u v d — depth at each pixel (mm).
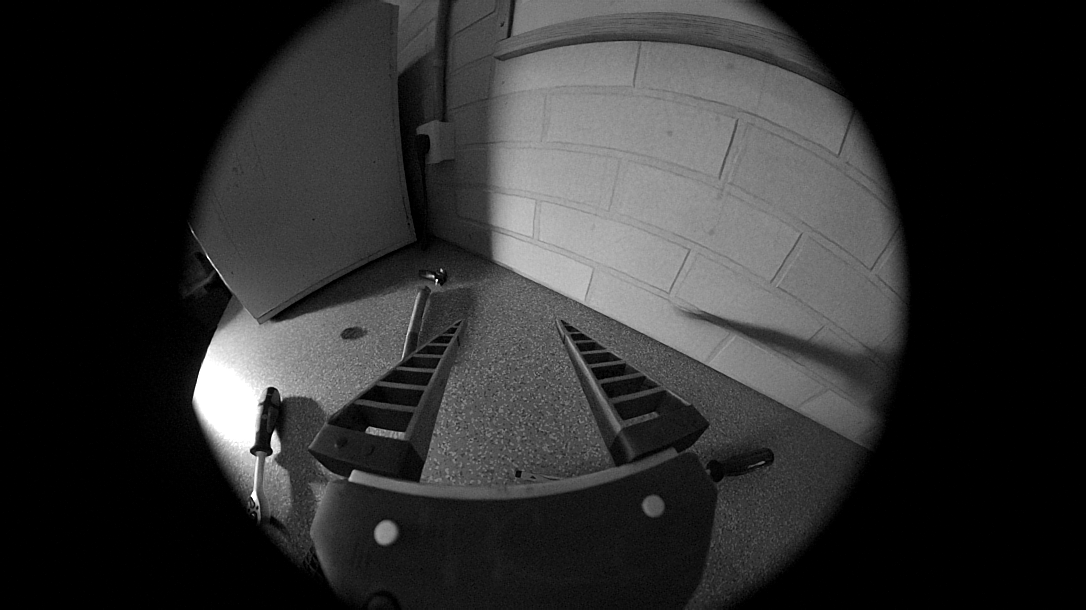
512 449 148
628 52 105
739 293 169
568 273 307
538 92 176
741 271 159
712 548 63
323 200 212
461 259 396
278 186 133
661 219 191
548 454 148
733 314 183
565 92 163
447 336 120
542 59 146
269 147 93
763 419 155
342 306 248
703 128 116
